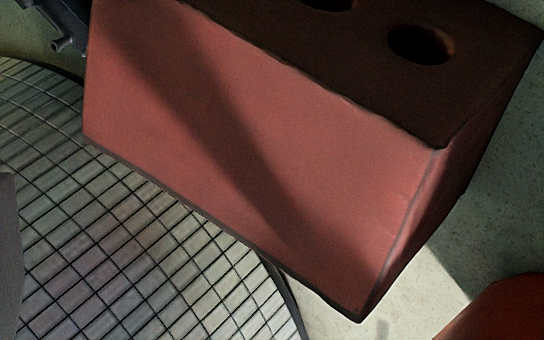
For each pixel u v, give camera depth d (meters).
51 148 0.240
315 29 0.160
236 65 0.157
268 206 0.173
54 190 0.231
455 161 0.165
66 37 0.232
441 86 0.155
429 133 0.145
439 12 0.172
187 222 0.243
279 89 0.154
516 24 0.174
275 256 0.180
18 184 0.229
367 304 0.171
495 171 0.201
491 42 0.168
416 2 0.173
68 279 0.218
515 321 0.186
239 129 0.166
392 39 0.169
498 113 0.183
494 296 0.199
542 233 0.203
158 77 0.172
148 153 0.187
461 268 0.223
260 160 0.167
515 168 0.198
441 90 0.154
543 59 0.180
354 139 0.150
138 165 0.192
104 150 0.195
